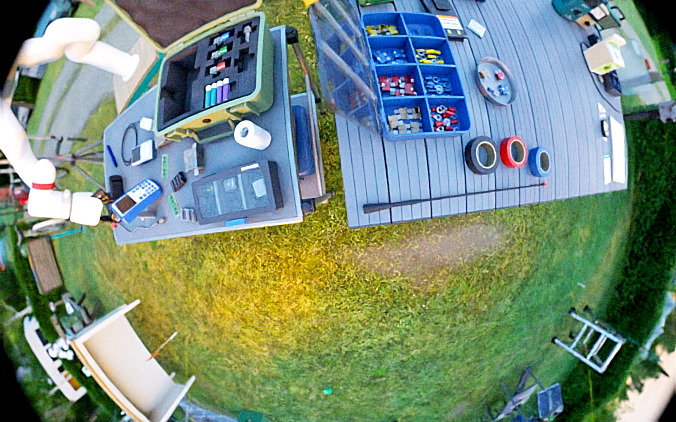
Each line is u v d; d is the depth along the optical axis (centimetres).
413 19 19.0
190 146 36.2
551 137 23.2
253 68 25.6
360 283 107.2
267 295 110.3
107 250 110.4
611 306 109.9
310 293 109.1
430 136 22.9
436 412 142.1
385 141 24.8
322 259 104.7
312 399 134.1
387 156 25.2
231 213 34.5
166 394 104.0
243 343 120.5
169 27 17.6
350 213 26.8
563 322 118.8
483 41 20.5
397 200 26.3
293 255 104.6
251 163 32.7
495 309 112.0
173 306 117.4
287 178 37.7
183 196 38.6
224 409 153.5
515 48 20.0
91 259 116.8
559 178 24.7
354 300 109.5
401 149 25.0
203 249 104.8
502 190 25.1
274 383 130.4
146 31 15.2
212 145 36.3
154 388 95.8
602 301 118.8
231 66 25.4
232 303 112.8
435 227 100.4
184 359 133.6
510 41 19.8
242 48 24.6
